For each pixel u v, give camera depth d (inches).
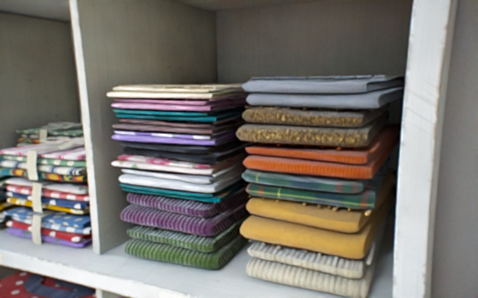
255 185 16.10
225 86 16.57
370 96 13.52
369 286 15.84
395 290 11.90
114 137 17.40
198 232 16.65
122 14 19.06
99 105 18.17
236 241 19.05
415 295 11.69
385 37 22.49
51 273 18.64
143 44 20.46
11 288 25.99
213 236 17.37
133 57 19.88
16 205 22.88
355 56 23.31
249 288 15.86
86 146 18.09
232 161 18.27
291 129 14.75
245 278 16.61
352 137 13.75
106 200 19.00
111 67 18.65
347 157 13.82
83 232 19.53
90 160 18.14
